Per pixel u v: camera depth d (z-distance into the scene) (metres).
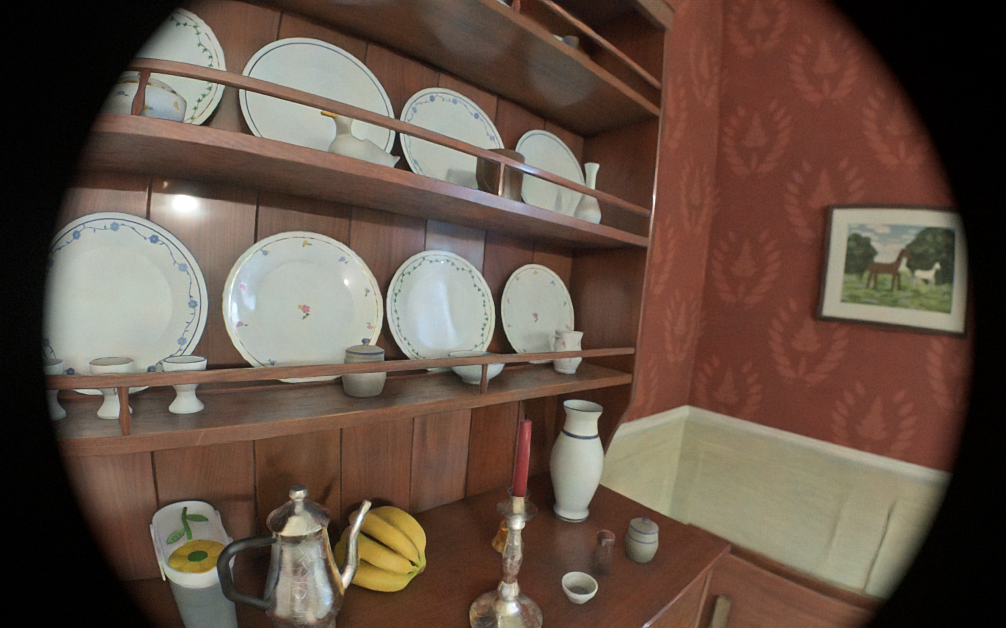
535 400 1.057
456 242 0.833
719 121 1.620
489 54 0.689
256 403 0.505
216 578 0.439
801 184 1.396
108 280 0.465
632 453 1.500
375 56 0.666
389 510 0.711
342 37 0.624
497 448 0.991
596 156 1.013
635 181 0.930
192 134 0.358
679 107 1.400
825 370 1.351
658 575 0.710
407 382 0.690
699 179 1.560
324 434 0.708
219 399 0.502
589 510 0.935
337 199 0.641
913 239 1.115
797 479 1.408
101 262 0.459
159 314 0.505
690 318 1.658
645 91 0.901
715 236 1.655
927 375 1.103
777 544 1.451
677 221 1.482
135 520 0.520
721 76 1.599
